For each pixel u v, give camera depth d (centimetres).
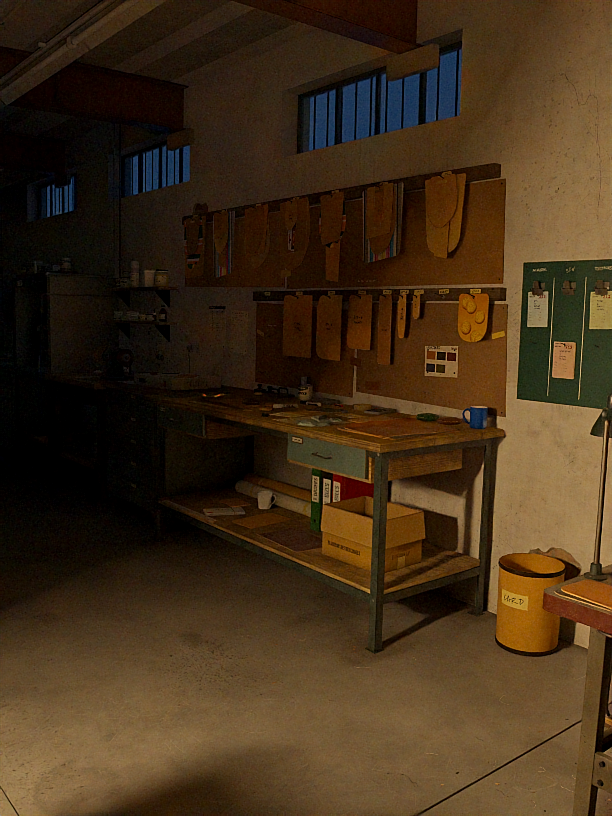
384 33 347.9
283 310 467.4
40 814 203.3
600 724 178.9
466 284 355.9
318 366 444.4
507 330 339.9
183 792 215.6
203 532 478.2
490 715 262.0
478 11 340.0
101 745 238.3
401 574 330.6
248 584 387.6
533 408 331.7
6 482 602.4
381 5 353.9
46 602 356.0
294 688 279.5
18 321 679.6
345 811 208.7
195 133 536.6
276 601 365.3
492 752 238.9
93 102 505.5
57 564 410.4
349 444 308.1
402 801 213.5
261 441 495.4
